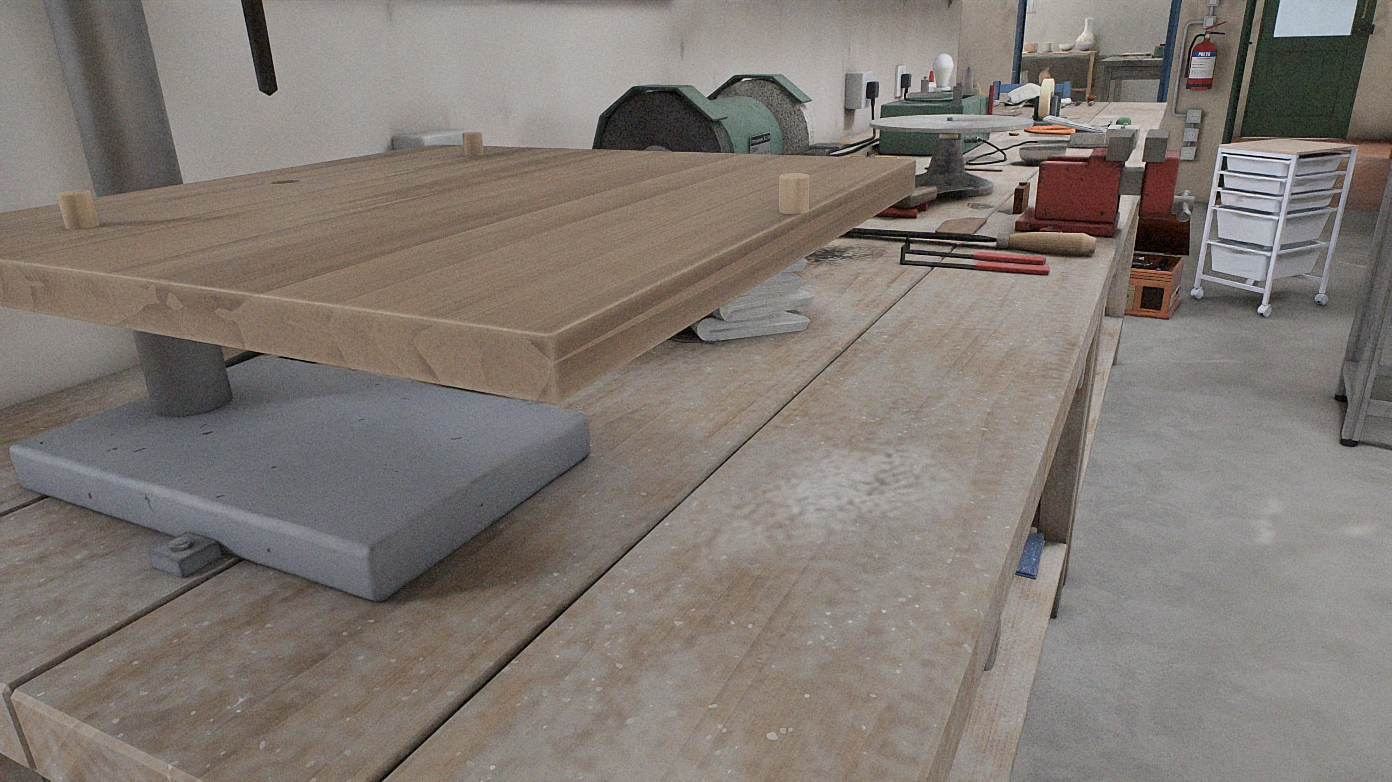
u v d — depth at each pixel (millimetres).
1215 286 4247
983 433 581
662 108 940
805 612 406
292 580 442
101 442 530
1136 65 7486
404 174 493
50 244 335
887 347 745
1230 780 1474
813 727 338
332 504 450
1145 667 1739
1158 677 1711
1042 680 1712
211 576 451
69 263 303
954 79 3270
